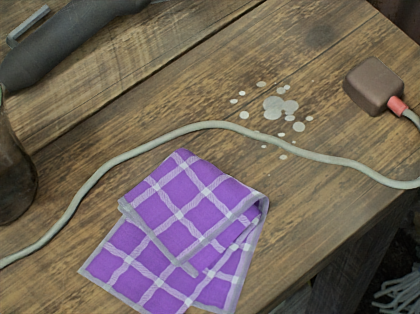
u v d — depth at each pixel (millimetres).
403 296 1334
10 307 547
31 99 635
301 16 674
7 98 635
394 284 1389
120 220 573
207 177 580
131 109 628
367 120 622
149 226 566
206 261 555
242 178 597
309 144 611
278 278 557
